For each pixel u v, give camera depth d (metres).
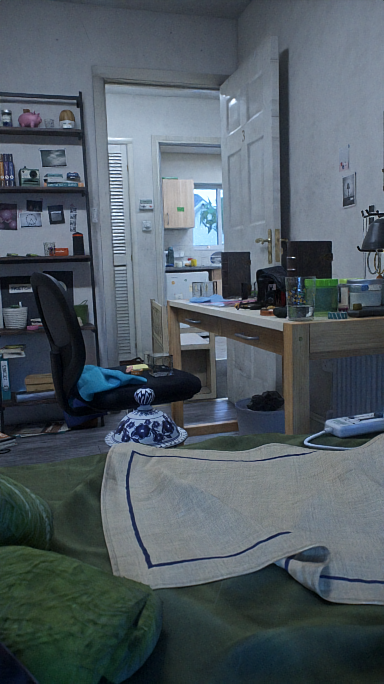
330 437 1.051
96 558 0.640
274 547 0.626
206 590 0.569
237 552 0.639
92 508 0.773
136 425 1.221
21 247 3.107
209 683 0.442
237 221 3.204
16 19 2.968
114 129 4.648
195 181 7.161
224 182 3.355
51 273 3.167
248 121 2.939
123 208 4.756
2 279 3.085
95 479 0.828
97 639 0.373
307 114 2.574
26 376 3.096
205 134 4.879
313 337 1.256
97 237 3.222
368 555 0.620
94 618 0.384
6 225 3.068
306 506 0.748
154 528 0.718
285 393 1.291
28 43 2.998
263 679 0.447
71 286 3.205
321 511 0.733
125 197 4.740
